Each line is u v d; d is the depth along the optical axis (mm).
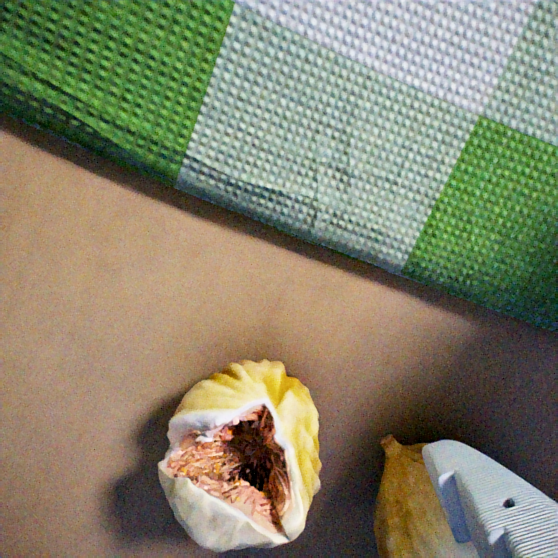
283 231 91
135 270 93
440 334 102
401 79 82
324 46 79
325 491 111
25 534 108
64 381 98
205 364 100
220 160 83
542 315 98
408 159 86
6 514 106
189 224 91
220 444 94
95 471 105
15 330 94
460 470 68
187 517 80
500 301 96
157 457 105
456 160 87
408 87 83
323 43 79
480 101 84
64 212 88
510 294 96
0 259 90
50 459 103
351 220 89
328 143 84
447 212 90
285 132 83
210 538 81
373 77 82
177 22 76
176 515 83
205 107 80
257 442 98
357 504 113
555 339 104
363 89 82
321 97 82
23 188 87
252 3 76
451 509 71
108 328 96
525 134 87
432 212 90
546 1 81
